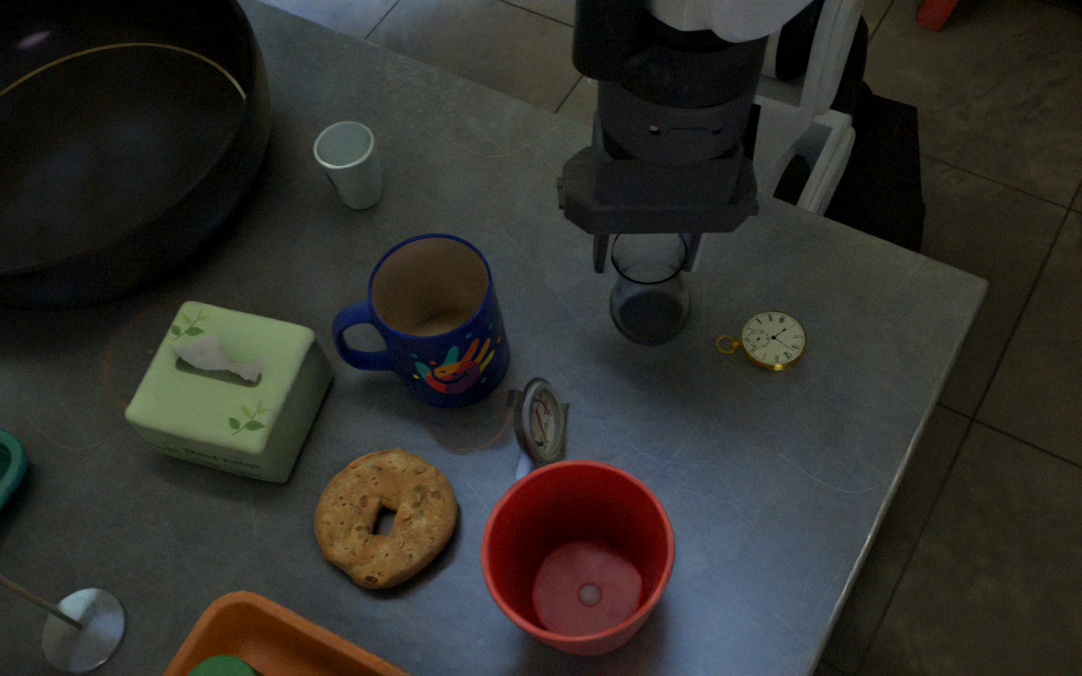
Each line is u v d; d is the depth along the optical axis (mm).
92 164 913
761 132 1121
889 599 1387
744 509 714
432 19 1983
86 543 747
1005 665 1334
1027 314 1570
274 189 887
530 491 643
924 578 1396
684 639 676
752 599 684
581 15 536
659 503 620
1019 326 1562
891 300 781
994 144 1725
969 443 1481
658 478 731
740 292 797
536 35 1939
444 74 932
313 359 750
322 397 778
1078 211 1648
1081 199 1658
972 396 1515
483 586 706
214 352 724
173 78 954
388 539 703
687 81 560
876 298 783
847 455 726
